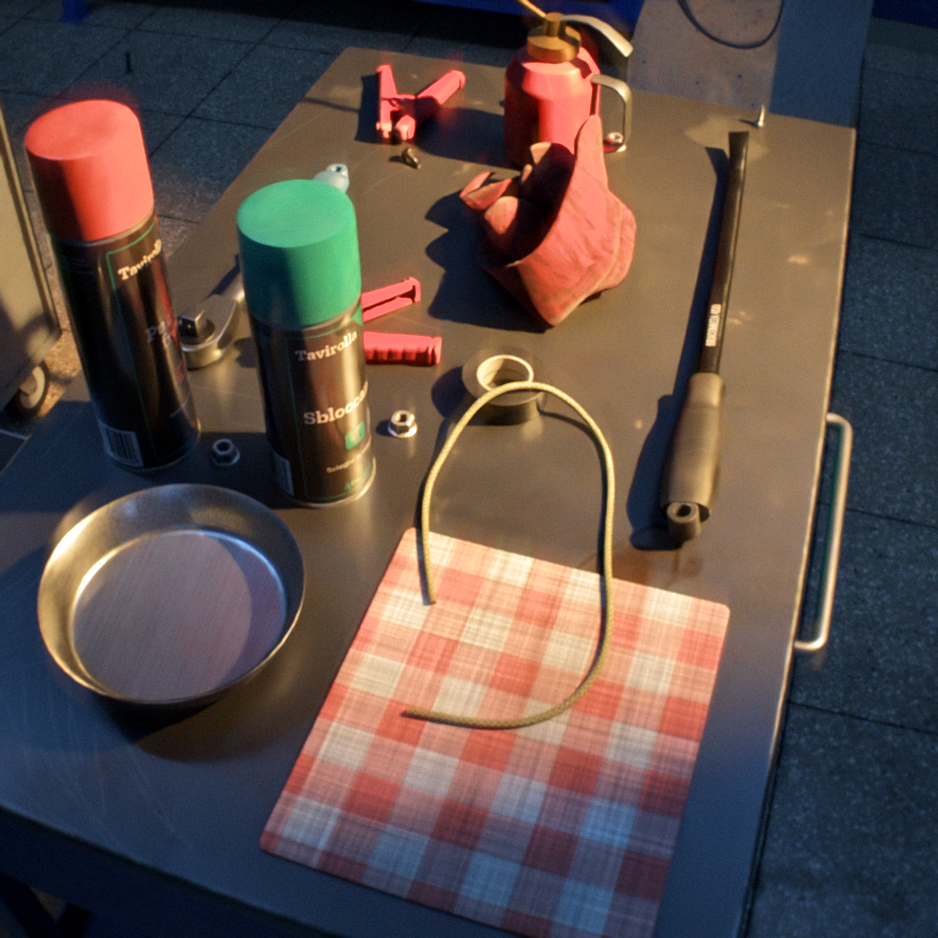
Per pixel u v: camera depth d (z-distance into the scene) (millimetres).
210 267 911
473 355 801
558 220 822
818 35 2139
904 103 2905
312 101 1099
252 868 550
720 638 644
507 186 915
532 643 646
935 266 2392
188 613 651
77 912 926
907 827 1472
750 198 969
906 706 1616
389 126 1026
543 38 945
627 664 634
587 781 581
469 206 926
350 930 525
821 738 1586
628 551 697
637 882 538
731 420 776
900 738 1577
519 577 681
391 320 859
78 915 928
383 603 669
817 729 1598
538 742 599
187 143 2793
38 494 737
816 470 741
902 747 1566
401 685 627
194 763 594
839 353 2193
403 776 586
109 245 635
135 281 658
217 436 774
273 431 698
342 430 690
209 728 610
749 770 584
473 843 557
